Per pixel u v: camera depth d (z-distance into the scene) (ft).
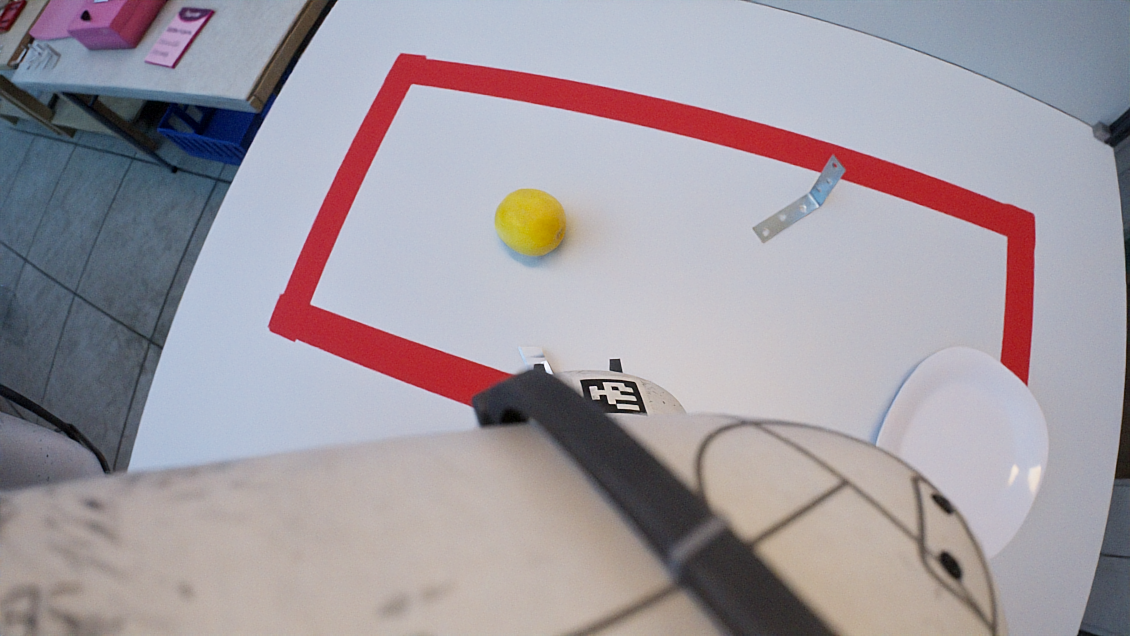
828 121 1.692
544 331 1.604
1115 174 1.501
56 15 3.227
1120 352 1.328
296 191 1.859
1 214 6.048
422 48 1.976
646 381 0.566
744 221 1.627
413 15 2.040
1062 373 1.353
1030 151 1.575
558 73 1.859
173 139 5.057
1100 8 1.109
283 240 1.807
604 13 1.920
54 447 0.601
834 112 1.699
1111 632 1.400
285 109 1.988
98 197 5.613
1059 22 1.265
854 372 1.461
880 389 1.437
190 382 1.700
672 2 1.904
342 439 1.581
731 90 1.763
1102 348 1.346
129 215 5.410
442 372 1.604
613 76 1.829
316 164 1.881
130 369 4.801
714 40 1.832
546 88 1.845
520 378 0.168
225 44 2.571
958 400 1.377
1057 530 1.217
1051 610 1.141
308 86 2.005
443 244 1.721
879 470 0.173
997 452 1.314
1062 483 1.256
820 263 1.563
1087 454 1.263
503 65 1.899
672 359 1.538
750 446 0.173
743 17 1.851
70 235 5.527
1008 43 1.477
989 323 1.439
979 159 1.591
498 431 0.168
